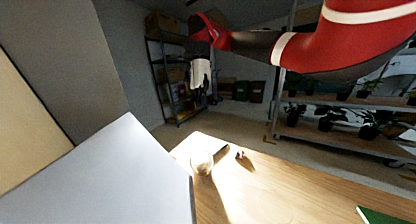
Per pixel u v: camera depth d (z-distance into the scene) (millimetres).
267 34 255
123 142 175
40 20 454
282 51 229
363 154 1054
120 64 1506
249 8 1968
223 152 488
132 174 157
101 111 738
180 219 192
